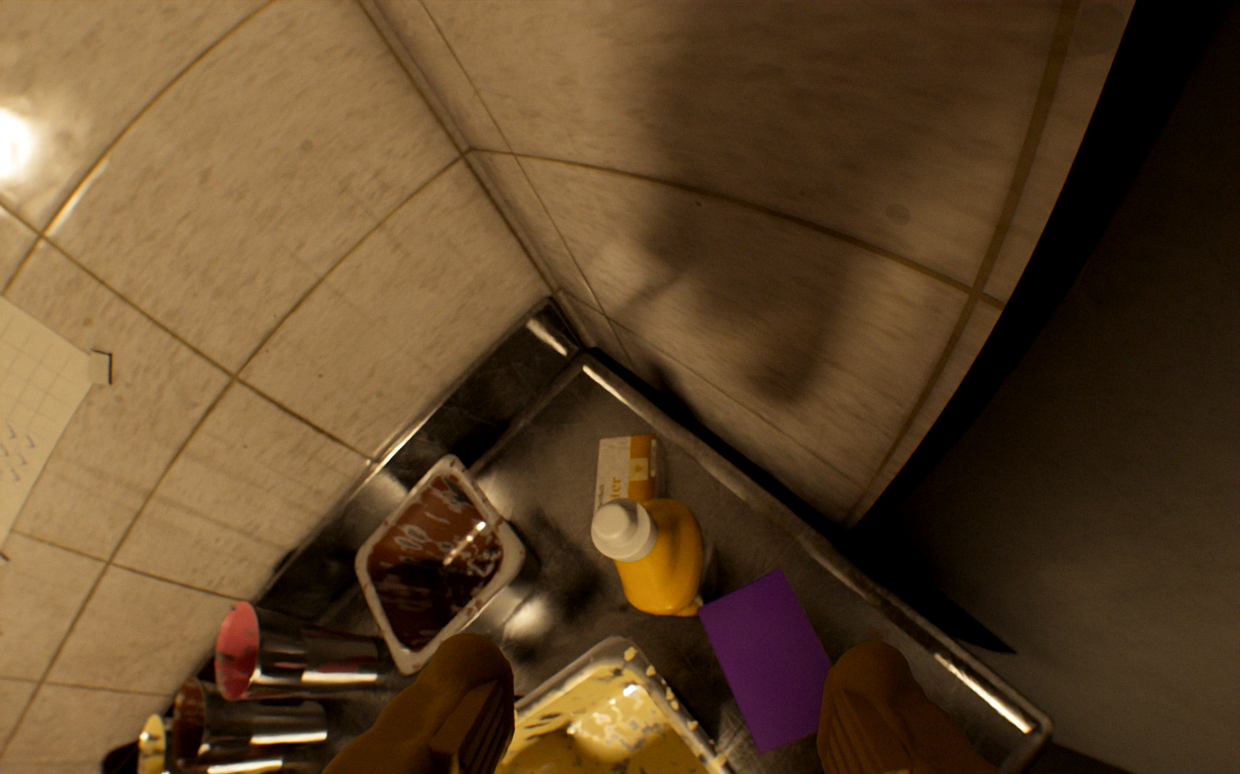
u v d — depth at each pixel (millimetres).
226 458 323
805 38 80
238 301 275
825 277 147
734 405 336
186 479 300
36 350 168
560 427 499
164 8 137
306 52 214
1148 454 75
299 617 457
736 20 89
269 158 239
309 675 314
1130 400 74
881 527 310
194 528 323
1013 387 117
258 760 333
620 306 374
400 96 276
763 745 190
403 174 315
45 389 181
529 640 368
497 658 81
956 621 297
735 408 340
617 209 237
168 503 294
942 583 275
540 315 475
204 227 230
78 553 235
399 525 393
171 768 236
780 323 197
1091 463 98
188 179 206
